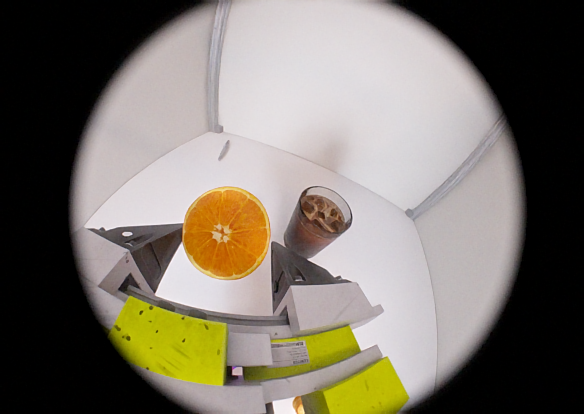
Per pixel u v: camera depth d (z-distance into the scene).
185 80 0.194
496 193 0.122
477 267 0.140
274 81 0.276
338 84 0.249
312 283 0.059
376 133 0.314
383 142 0.325
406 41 0.100
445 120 0.192
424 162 0.308
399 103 0.228
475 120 0.131
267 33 0.164
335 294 0.054
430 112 0.202
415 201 0.421
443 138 0.228
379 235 0.321
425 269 0.294
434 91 0.158
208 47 0.169
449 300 0.180
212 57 0.203
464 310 0.123
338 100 0.282
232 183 0.282
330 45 0.173
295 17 0.124
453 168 0.266
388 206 0.440
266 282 0.180
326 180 0.402
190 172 0.262
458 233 0.234
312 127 0.362
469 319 0.098
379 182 0.426
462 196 0.243
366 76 0.210
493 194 0.131
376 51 0.152
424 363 0.104
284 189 0.319
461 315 0.124
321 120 0.338
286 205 0.289
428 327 0.168
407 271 0.269
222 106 0.355
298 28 0.149
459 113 0.153
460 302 0.146
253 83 0.286
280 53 0.210
